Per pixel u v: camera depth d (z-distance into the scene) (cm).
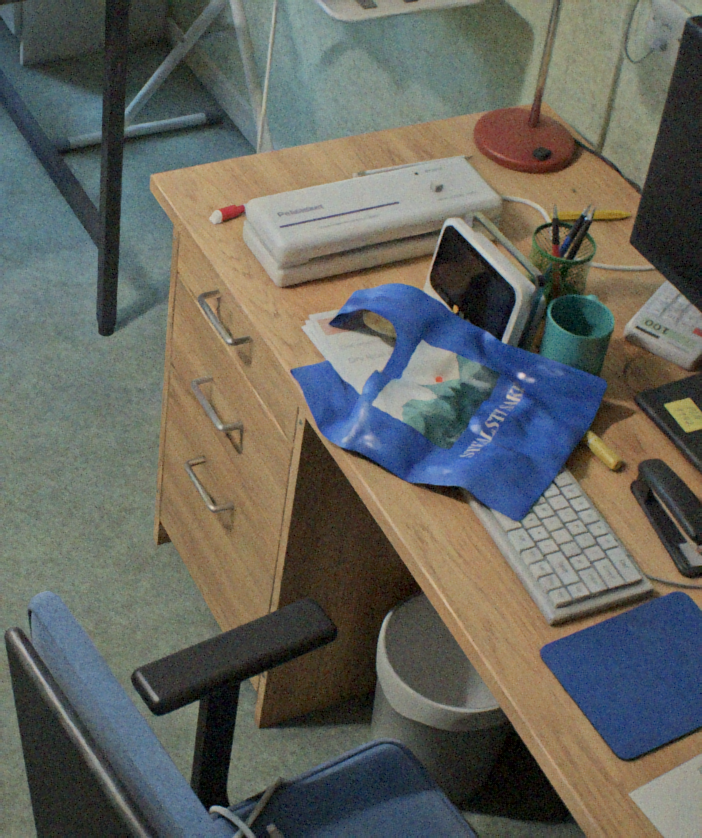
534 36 254.5
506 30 261.5
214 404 236.1
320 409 193.1
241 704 253.8
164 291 325.8
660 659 168.0
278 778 188.4
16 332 314.9
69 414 299.2
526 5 254.3
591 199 228.3
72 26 382.3
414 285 212.0
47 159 319.1
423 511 182.9
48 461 290.3
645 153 235.1
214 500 245.4
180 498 259.9
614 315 209.6
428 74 288.3
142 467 290.2
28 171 353.4
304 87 335.9
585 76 244.4
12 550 274.8
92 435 295.5
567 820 239.8
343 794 186.7
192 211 221.3
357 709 253.9
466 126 240.1
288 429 212.9
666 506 178.6
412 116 297.4
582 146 236.5
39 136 324.7
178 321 242.1
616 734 160.8
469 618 171.8
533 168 231.3
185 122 365.9
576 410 193.2
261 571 233.9
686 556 178.1
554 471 184.7
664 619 172.0
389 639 236.2
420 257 216.4
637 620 171.8
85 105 373.2
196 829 123.1
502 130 235.8
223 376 230.2
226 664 173.9
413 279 212.9
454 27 276.2
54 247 334.5
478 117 242.1
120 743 129.7
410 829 183.2
